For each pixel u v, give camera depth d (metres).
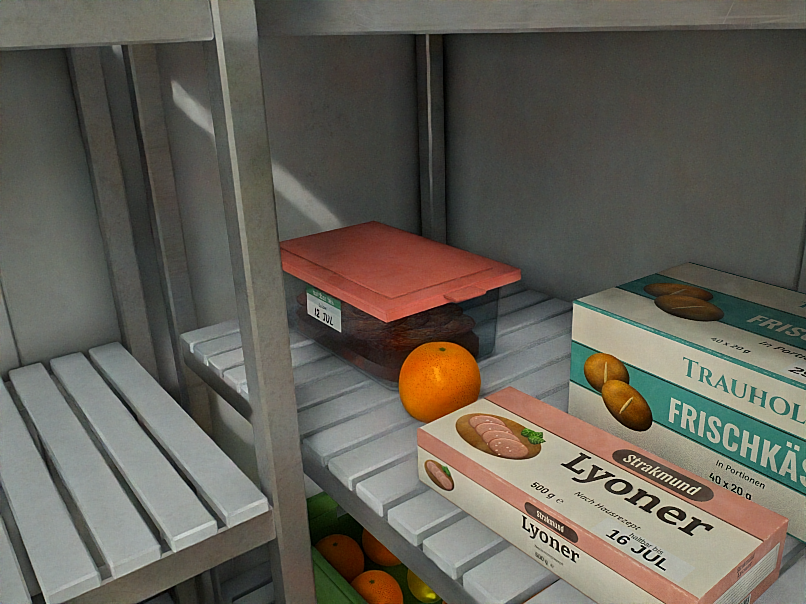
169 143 0.859
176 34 0.458
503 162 1.028
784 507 0.528
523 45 0.946
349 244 0.894
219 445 1.055
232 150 0.498
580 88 0.889
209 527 0.570
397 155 1.107
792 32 0.677
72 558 0.537
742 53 0.720
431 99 1.067
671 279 0.697
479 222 1.102
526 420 0.599
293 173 1.009
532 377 0.777
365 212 1.100
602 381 0.650
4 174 0.797
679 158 0.804
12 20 0.403
